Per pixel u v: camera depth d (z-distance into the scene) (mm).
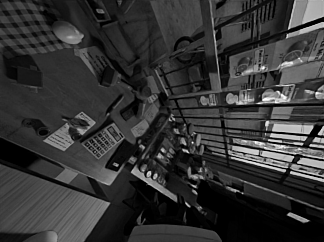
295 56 246
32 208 388
